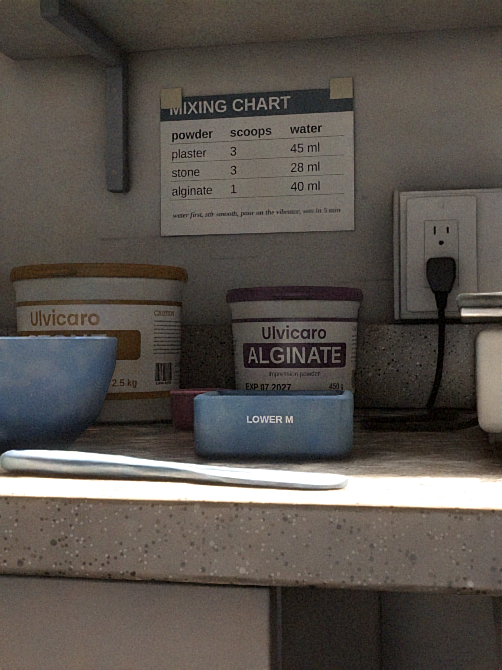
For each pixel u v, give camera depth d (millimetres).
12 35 1074
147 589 485
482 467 561
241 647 475
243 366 916
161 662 483
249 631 474
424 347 1049
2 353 615
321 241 1093
